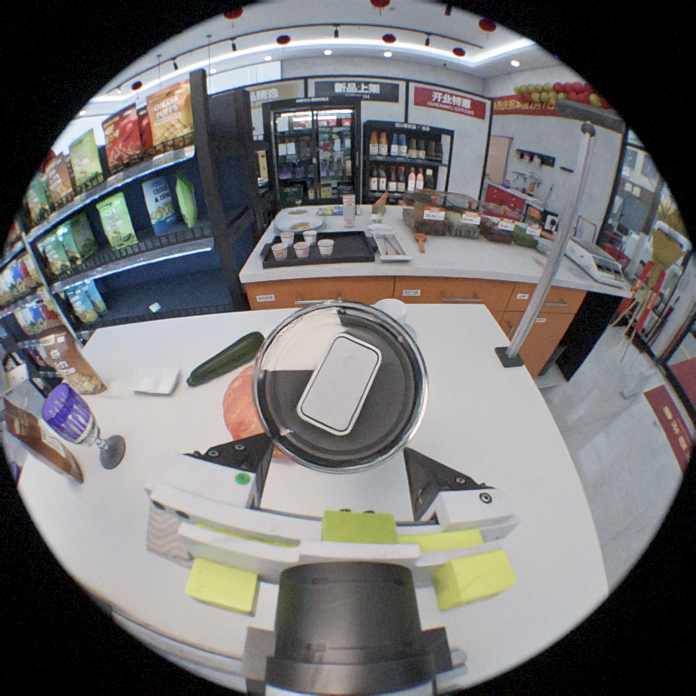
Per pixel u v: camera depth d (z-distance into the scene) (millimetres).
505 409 450
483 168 2400
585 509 274
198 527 74
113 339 608
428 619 206
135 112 339
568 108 179
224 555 73
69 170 393
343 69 3415
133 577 202
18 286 548
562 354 1423
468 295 842
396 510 332
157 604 182
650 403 1216
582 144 203
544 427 411
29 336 751
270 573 79
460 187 2619
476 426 428
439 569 80
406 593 64
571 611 148
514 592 210
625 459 964
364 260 750
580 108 160
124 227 638
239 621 197
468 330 620
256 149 828
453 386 496
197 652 126
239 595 68
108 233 629
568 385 1464
